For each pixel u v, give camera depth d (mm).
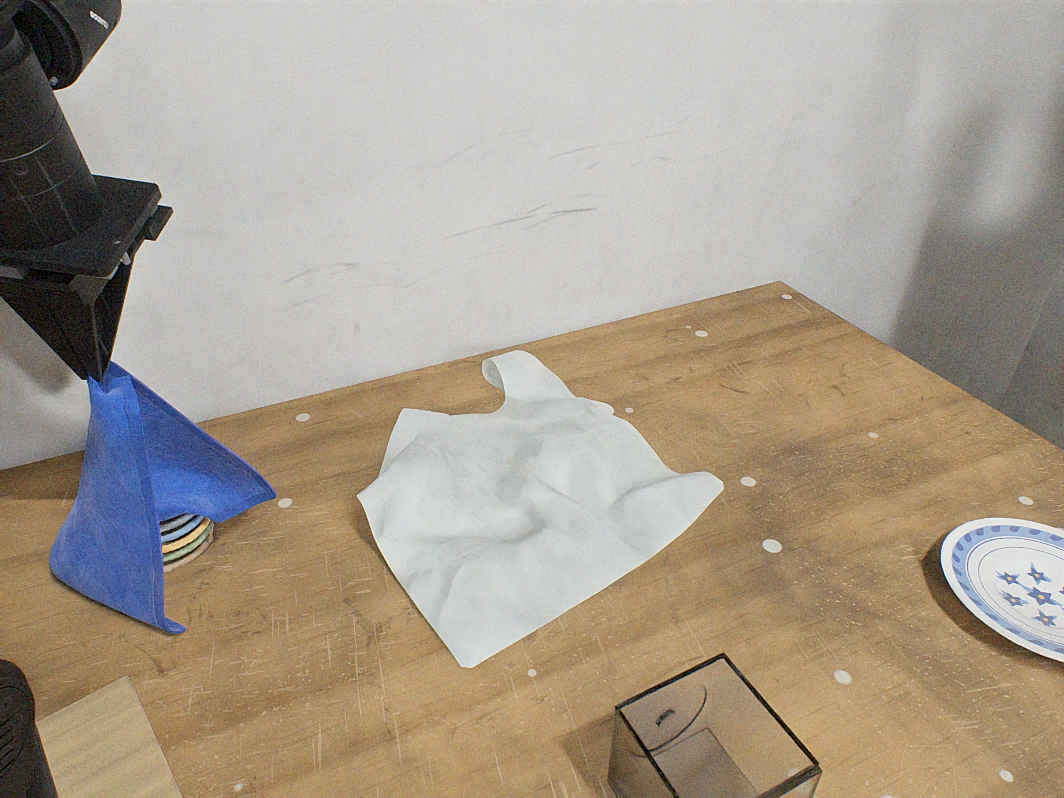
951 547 603
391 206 760
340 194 732
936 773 476
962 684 526
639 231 908
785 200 983
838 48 895
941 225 1144
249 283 739
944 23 944
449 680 527
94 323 454
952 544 606
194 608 578
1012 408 1488
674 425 763
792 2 837
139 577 538
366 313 809
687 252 958
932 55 963
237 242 714
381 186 745
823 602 583
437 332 860
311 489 686
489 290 861
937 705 513
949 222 1149
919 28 931
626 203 879
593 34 758
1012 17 988
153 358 737
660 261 946
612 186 859
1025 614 566
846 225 1056
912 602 583
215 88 641
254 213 707
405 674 531
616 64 785
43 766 450
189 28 612
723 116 875
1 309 660
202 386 773
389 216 764
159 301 712
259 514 660
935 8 926
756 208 969
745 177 935
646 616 572
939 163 1072
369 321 816
